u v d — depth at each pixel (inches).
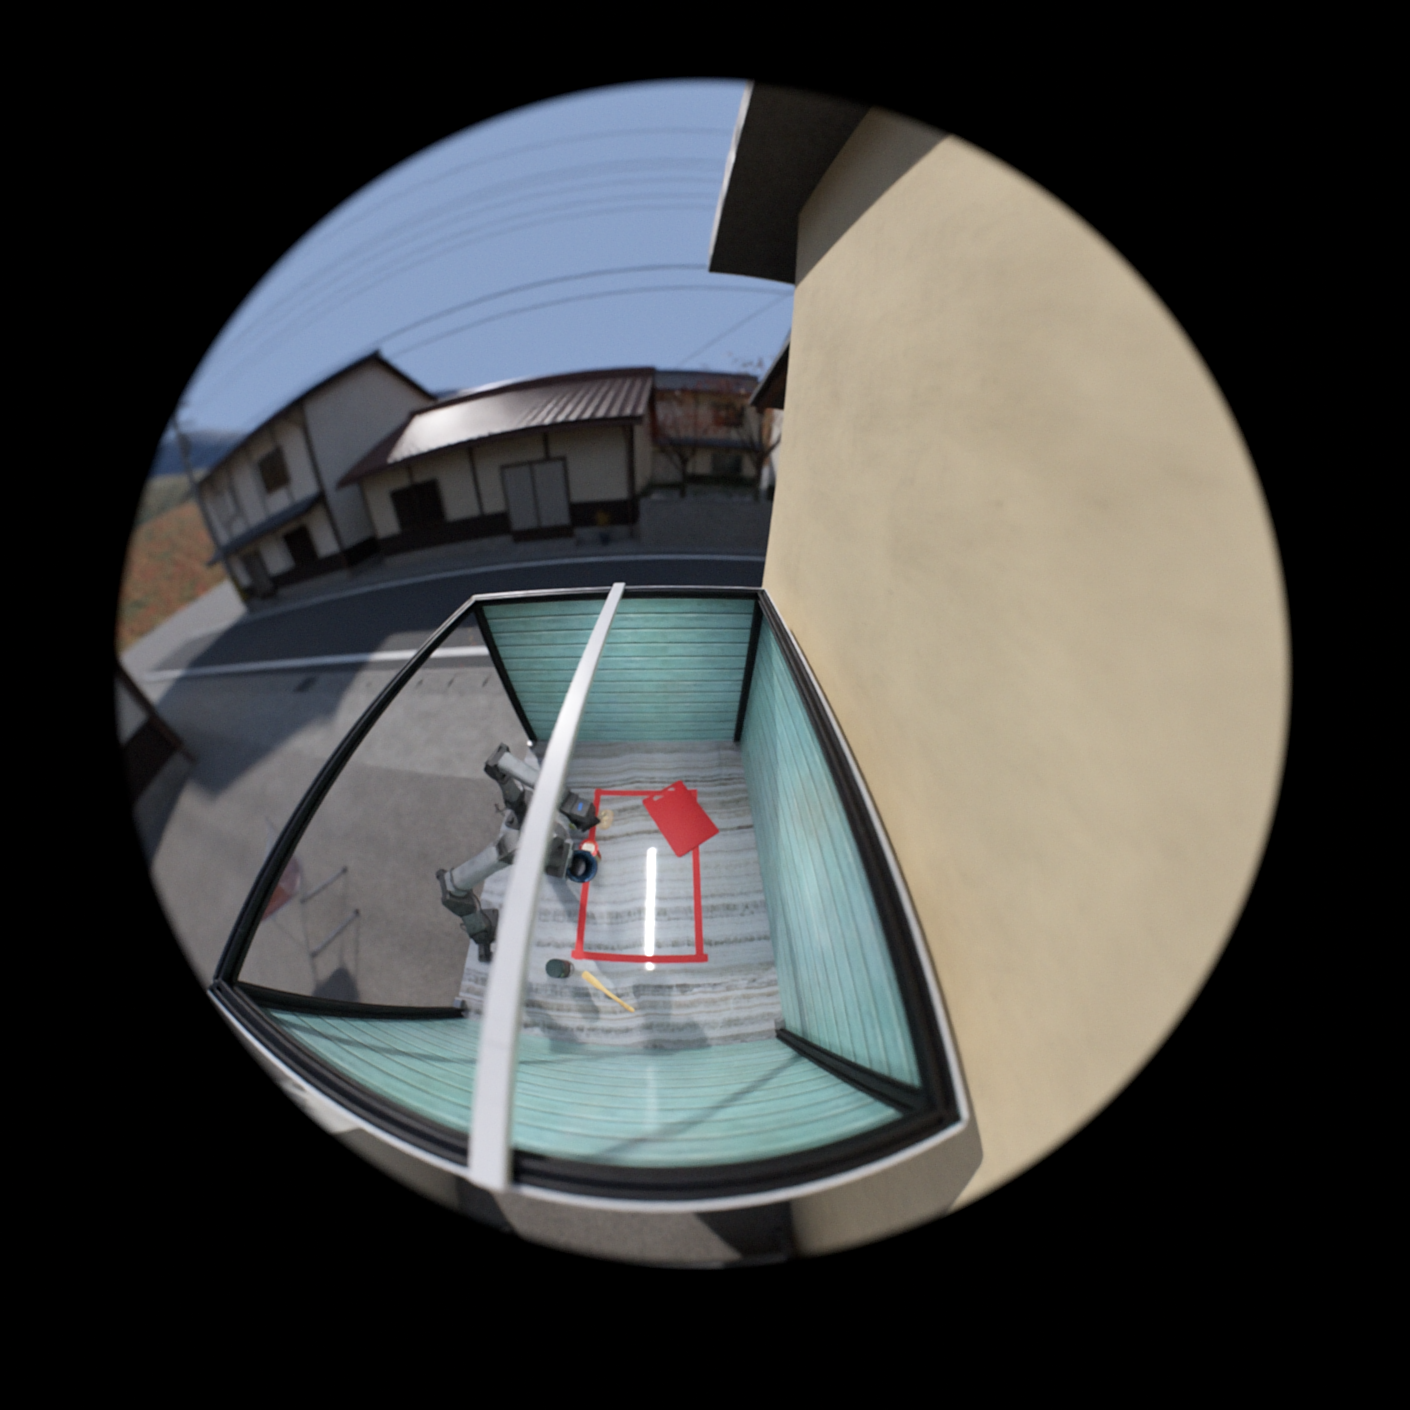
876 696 21.23
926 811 15.27
